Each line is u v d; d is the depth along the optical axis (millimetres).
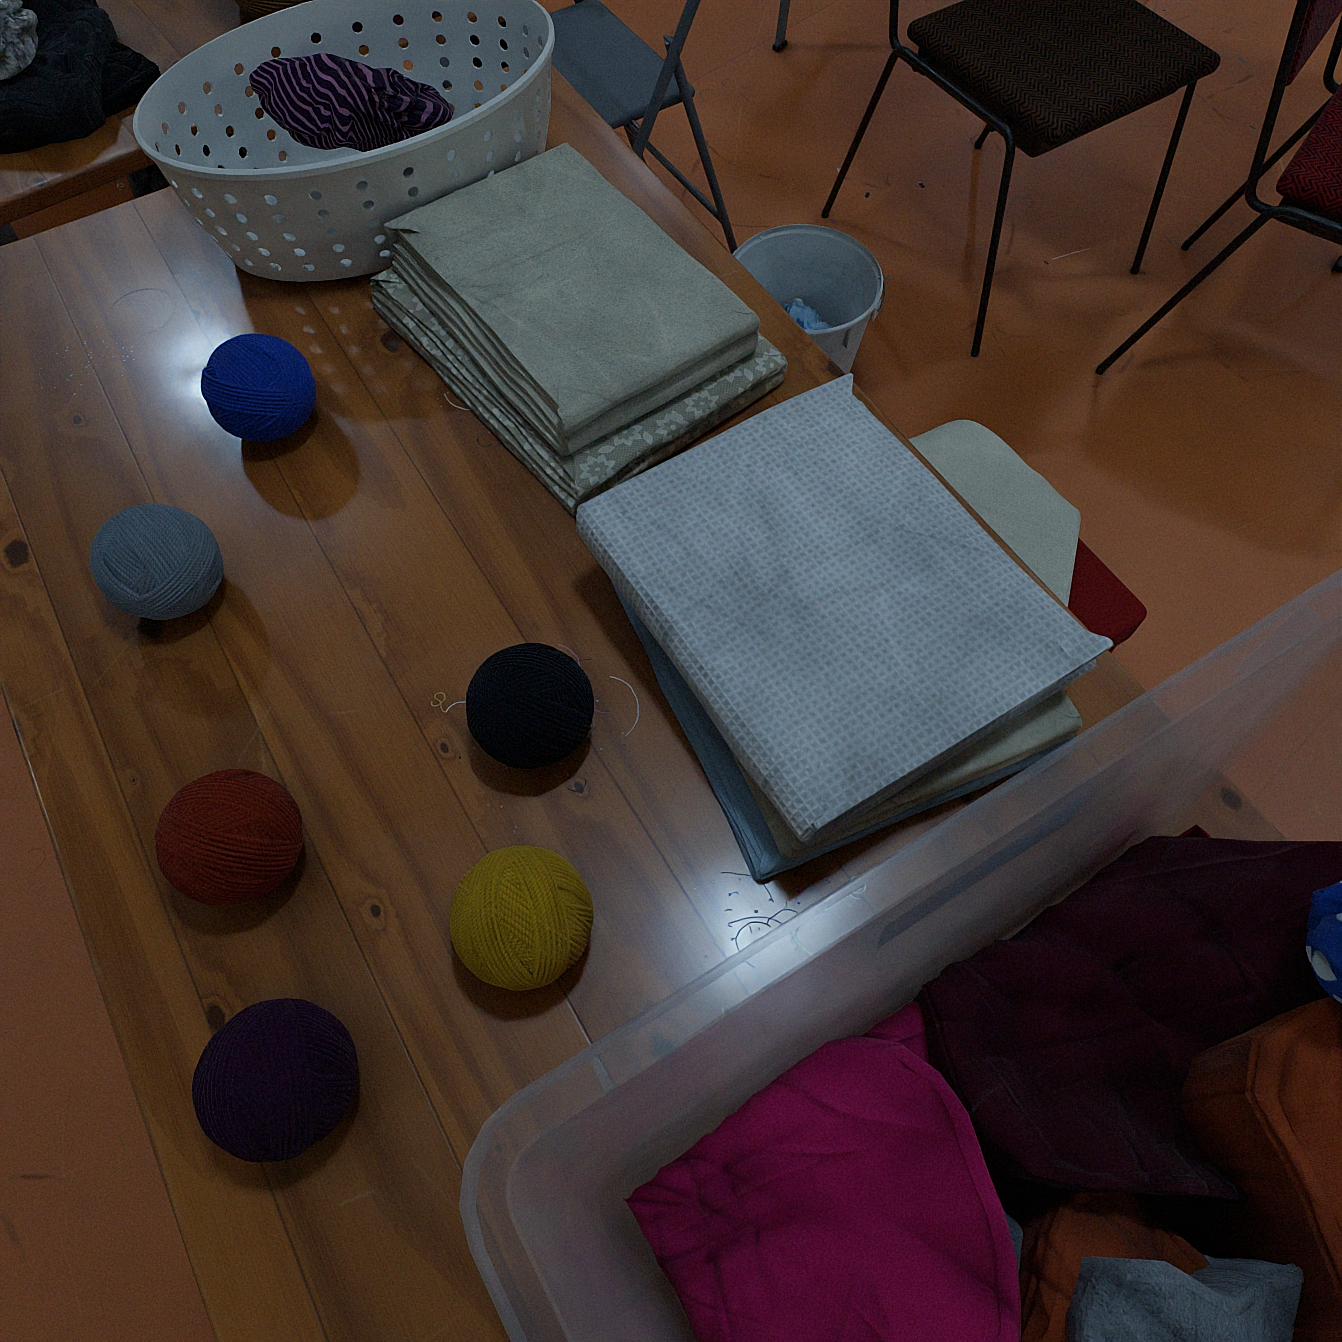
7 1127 1349
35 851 1533
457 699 799
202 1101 588
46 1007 1423
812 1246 473
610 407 846
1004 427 1922
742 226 2203
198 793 670
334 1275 611
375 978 696
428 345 954
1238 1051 464
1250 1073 449
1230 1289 430
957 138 2344
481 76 1093
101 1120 1352
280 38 1014
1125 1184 425
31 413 947
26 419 943
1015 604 722
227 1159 642
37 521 886
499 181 968
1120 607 1342
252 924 714
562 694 712
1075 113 1640
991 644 707
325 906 720
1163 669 1669
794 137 2351
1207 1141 492
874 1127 470
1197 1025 505
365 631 830
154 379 966
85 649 823
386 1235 621
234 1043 595
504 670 712
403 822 750
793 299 1885
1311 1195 421
